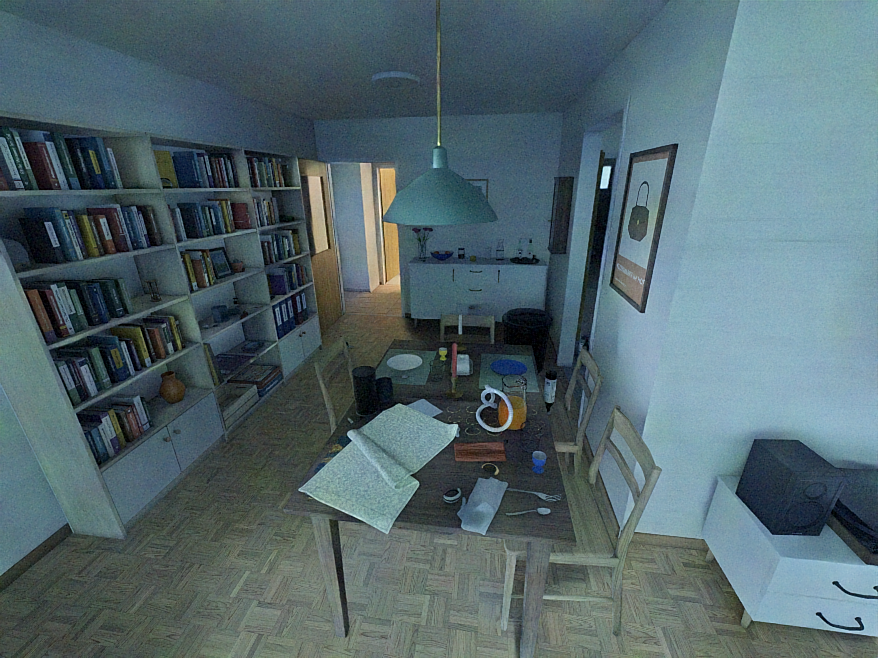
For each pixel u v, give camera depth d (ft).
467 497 3.988
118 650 4.811
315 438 8.817
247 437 8.874
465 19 5.709
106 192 5.797
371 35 6.285
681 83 4.745
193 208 7.610
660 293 5.091
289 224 11.040
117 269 7.005
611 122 8.359
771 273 4.476
